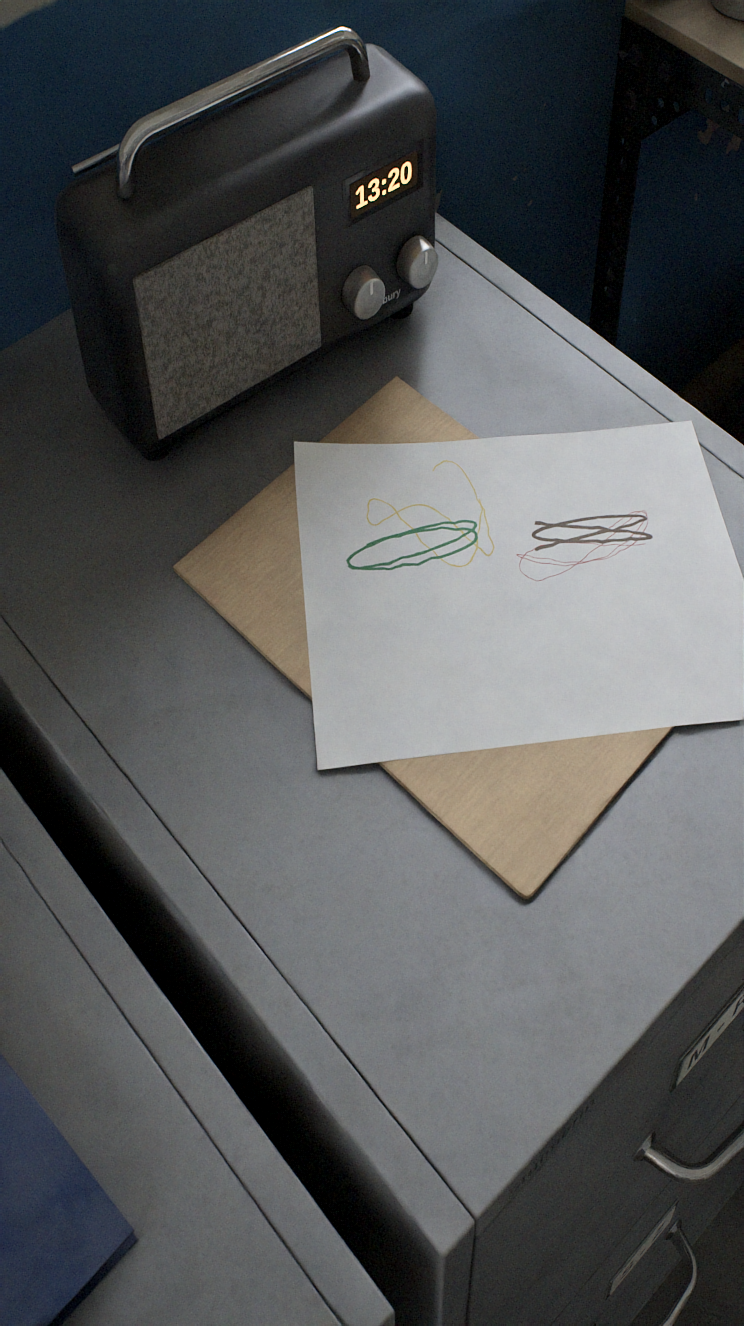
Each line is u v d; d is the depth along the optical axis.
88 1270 0.601
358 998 0.684
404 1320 0.739
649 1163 0.819
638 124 1.270
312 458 0.880
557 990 0.683
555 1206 0.731
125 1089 0.660
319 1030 0.675
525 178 1.317
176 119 0.791
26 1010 0.685
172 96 0.968
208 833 0.740
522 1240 0.715
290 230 0.840
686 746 0.763
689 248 1.620
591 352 0.950
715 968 0.715
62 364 0.958
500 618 0.813
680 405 0.917
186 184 0.806
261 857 0.731
